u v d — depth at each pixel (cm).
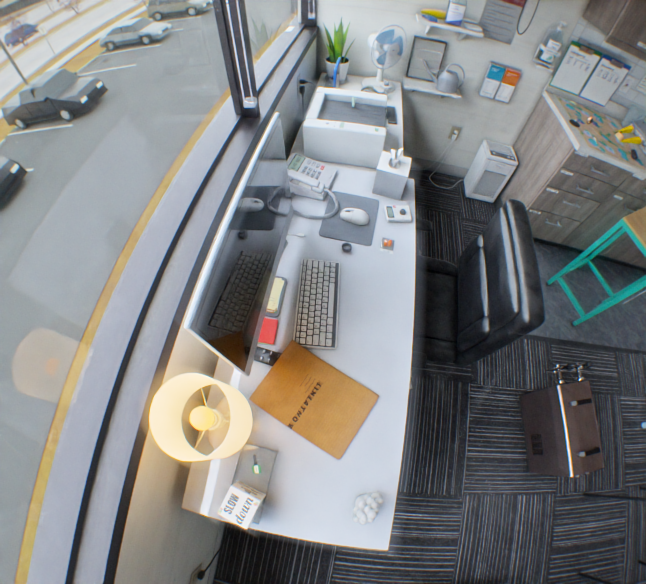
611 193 133.9
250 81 81.9
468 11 118.0
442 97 166.7
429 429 142.4
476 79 152.4
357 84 162.2
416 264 125.8
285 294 94.6
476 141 192.7
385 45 135.4
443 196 215.0
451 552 112.8
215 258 46.2
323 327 88.3
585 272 185.4
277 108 110.4
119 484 45.7
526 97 151.6
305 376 82.5
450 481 129.7
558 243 184.5
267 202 68.2
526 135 167.2
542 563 104.3
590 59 113.5
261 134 95.8
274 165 68.4
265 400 78.9
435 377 154.9
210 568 103.4
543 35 115.0
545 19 107.1
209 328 47.4
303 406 78.7
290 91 123.3
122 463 47.6
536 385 150.2
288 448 74.1
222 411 67.0
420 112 184.2
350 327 89.7
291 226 106.7
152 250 67.4
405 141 208.7
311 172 114.3
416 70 154.9
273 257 81.6
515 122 169.7
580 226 164.1
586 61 115.5
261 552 115.3
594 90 127.8
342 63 153.9
